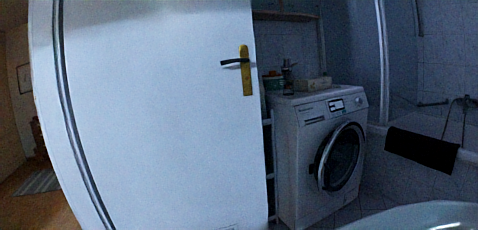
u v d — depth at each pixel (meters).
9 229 0.848
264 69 1.525
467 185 0.672
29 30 0.673
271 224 1.253
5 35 1.857
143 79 0.748
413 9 1.270
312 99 1.004
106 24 0.651
